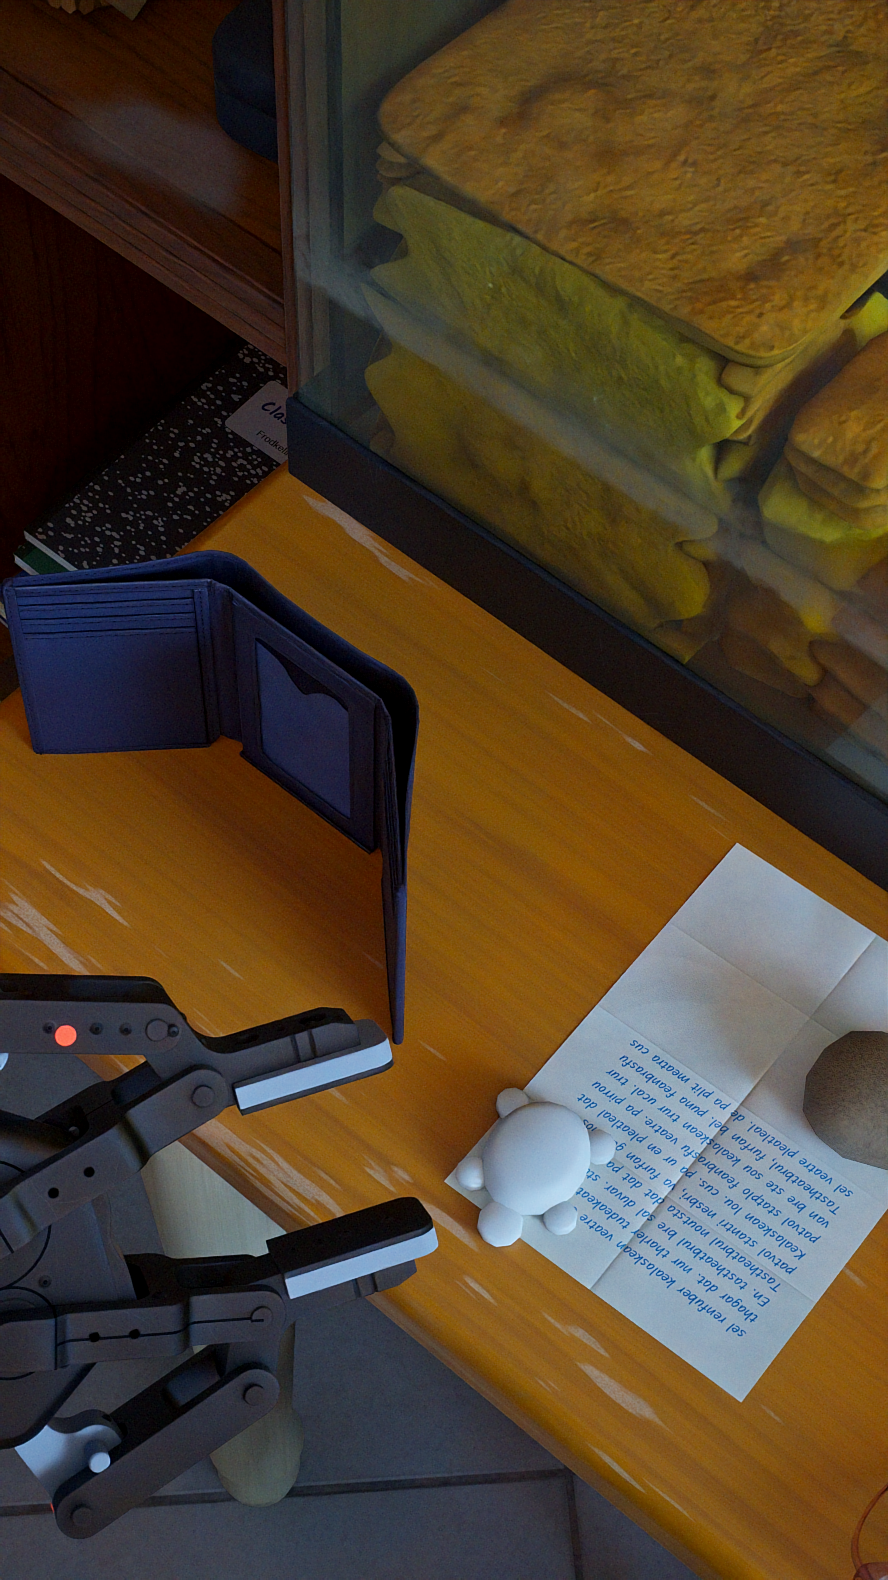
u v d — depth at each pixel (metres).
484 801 0.978
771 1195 0.893
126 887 0.954
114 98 1.195
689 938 0.948
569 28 0.924
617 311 0.878
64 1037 0.567
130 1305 0.580
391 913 0.874
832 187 0.884
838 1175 0.898
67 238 1.692
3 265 1.654
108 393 1.840
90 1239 0.579
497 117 0.899
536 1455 1.616
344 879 0.958
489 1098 0.911
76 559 1.753
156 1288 0.590
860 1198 0.893
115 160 1.173
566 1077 0.916
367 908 0.952
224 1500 1.596
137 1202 1.702
